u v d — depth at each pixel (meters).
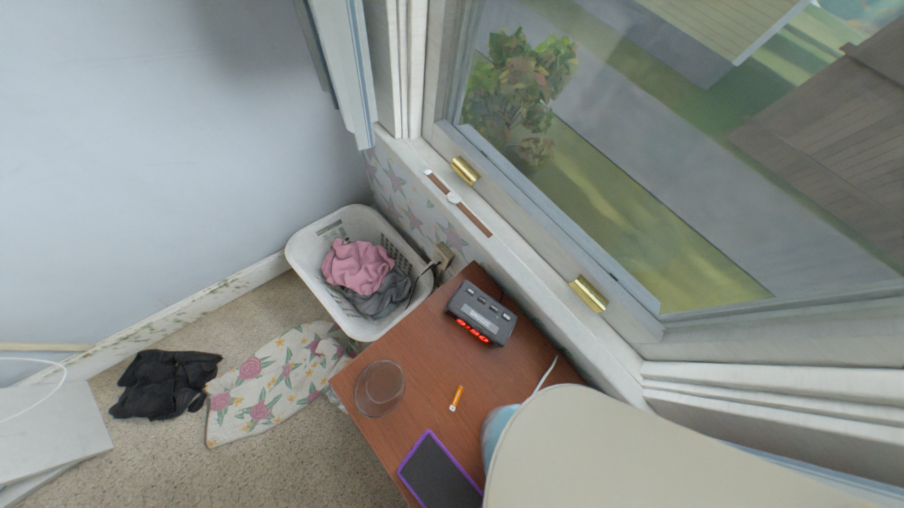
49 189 0.416
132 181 0.483
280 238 0.883
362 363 0.438
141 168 0.477
